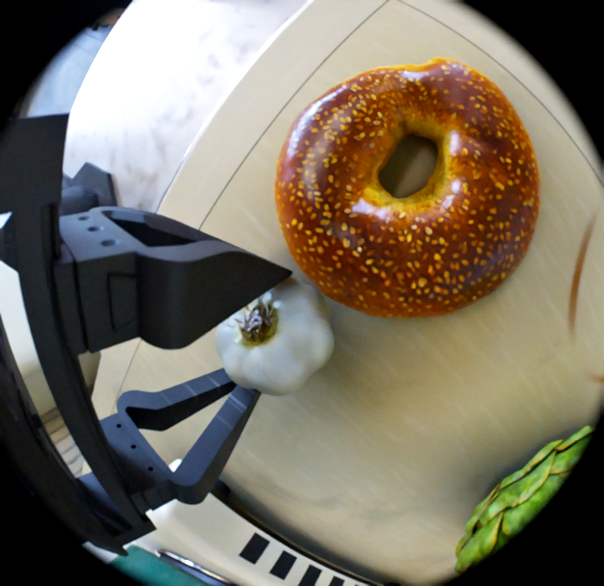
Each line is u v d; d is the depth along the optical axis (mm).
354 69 101
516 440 112
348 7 89
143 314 55
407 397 131
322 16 96
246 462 190
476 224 78
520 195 71
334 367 142
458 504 135
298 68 109
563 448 83
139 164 356
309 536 198
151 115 329
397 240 88
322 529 187
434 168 102
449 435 127
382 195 97
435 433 130
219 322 73
